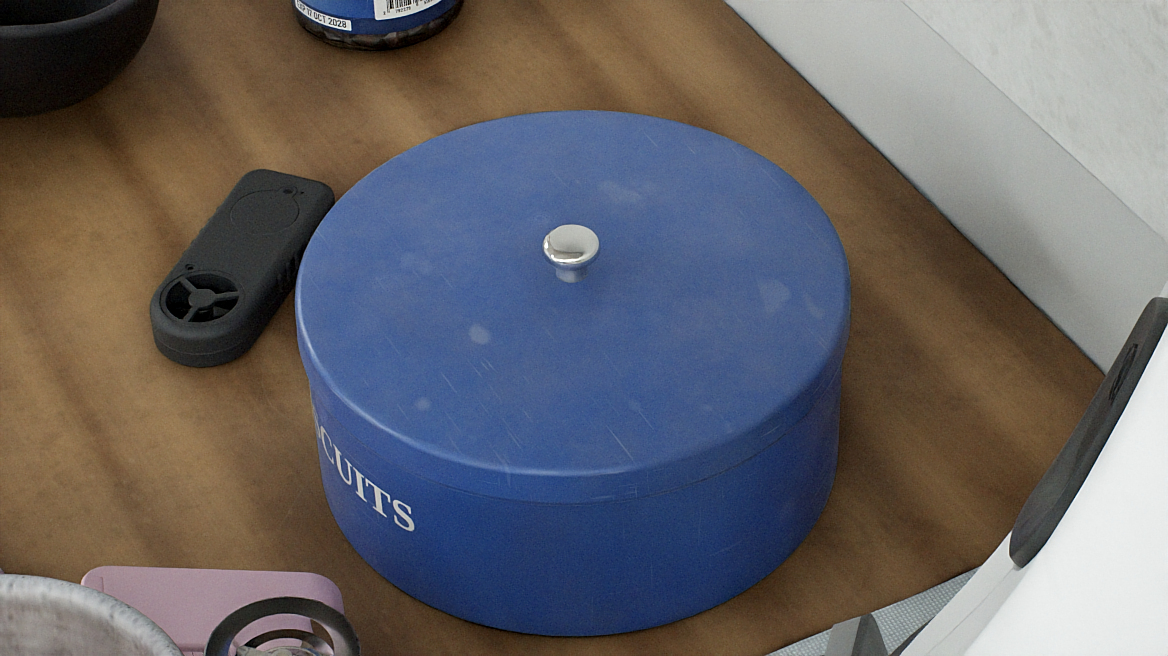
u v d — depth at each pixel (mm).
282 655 885
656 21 1295
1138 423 279
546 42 1285
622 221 1052
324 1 1264
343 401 990
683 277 1029
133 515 1070
